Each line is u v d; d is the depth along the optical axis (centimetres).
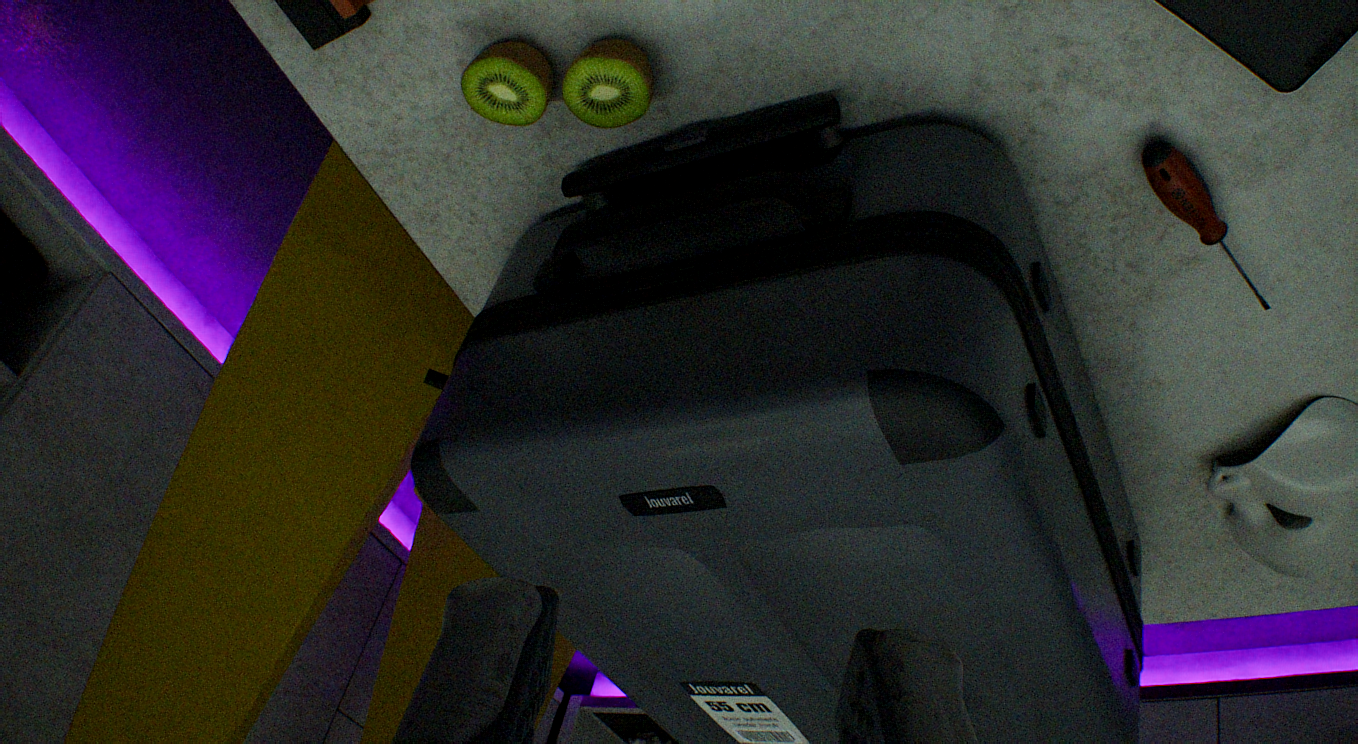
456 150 71.7
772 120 61.1
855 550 55.3
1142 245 63.9
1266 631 188.9
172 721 75.3
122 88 154.0
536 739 245.2
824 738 73.6
